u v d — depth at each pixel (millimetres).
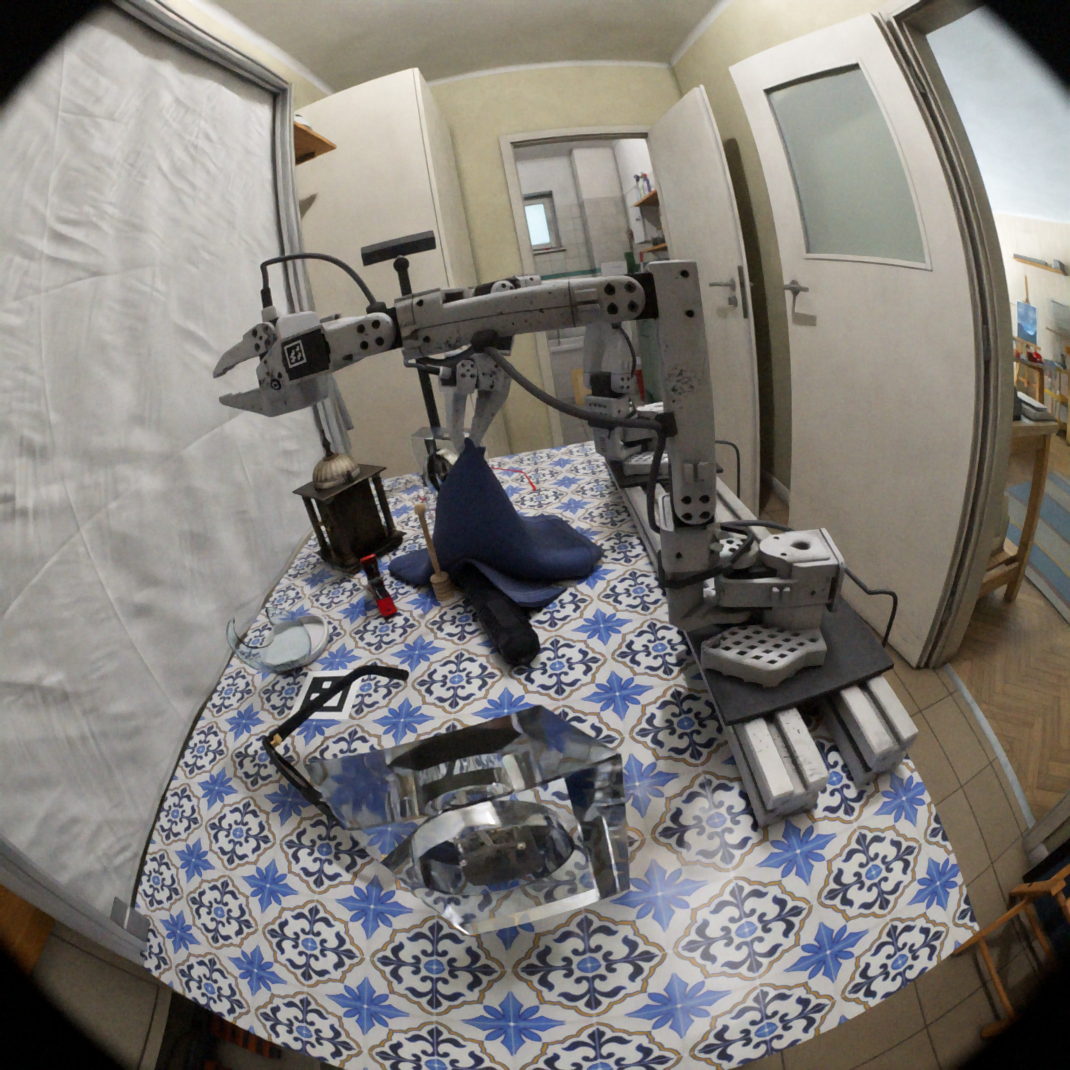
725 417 2165
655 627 426
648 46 1419
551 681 389
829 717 279
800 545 296
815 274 1189
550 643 432
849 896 160
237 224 513
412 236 681
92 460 277
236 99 371
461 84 1746
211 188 412
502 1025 134
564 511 662
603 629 437
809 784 214
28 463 183
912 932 105
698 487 252
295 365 251
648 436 615
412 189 1363
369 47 1087
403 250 684
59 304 189
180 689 369
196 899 184
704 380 226
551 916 207
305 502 607
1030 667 848
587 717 348
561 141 2050
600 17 1095
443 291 236
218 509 498
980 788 640
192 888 193
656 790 279
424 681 410
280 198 619
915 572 1099
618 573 512
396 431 1780
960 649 1102
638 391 4484
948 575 967
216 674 431
